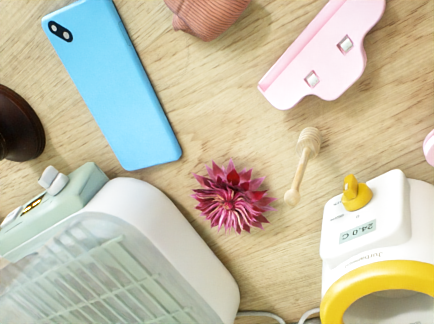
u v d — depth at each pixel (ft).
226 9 0.946
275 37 1.042
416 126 1.128
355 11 0.925
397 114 1.116
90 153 1.409
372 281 0.974
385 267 0.962
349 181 1.113
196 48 1.099
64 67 1.207
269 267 1.623
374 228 1.018
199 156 1.334
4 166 1.526
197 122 1.251
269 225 1.476
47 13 1.106
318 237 1.470
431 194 1.148
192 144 1.308
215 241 1.583
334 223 1.157
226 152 1.304
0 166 1.530
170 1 0.945
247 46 1.070
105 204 1.278
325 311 1.083
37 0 1.086
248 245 1.564
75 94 1.263
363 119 1.145
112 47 1.110
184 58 1.123
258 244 1.550
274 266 1.614
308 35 0.999
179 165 1.373
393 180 1.124
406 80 1.051
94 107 1.249
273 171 1.319
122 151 1.343
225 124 1.238
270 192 1.377
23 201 1.637
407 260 0.958
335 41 0.975
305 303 1.729
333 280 1.070
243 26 1.038
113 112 1.249
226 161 1.327
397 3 0.938
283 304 1.761
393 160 1.211
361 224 1.066
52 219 1.340
